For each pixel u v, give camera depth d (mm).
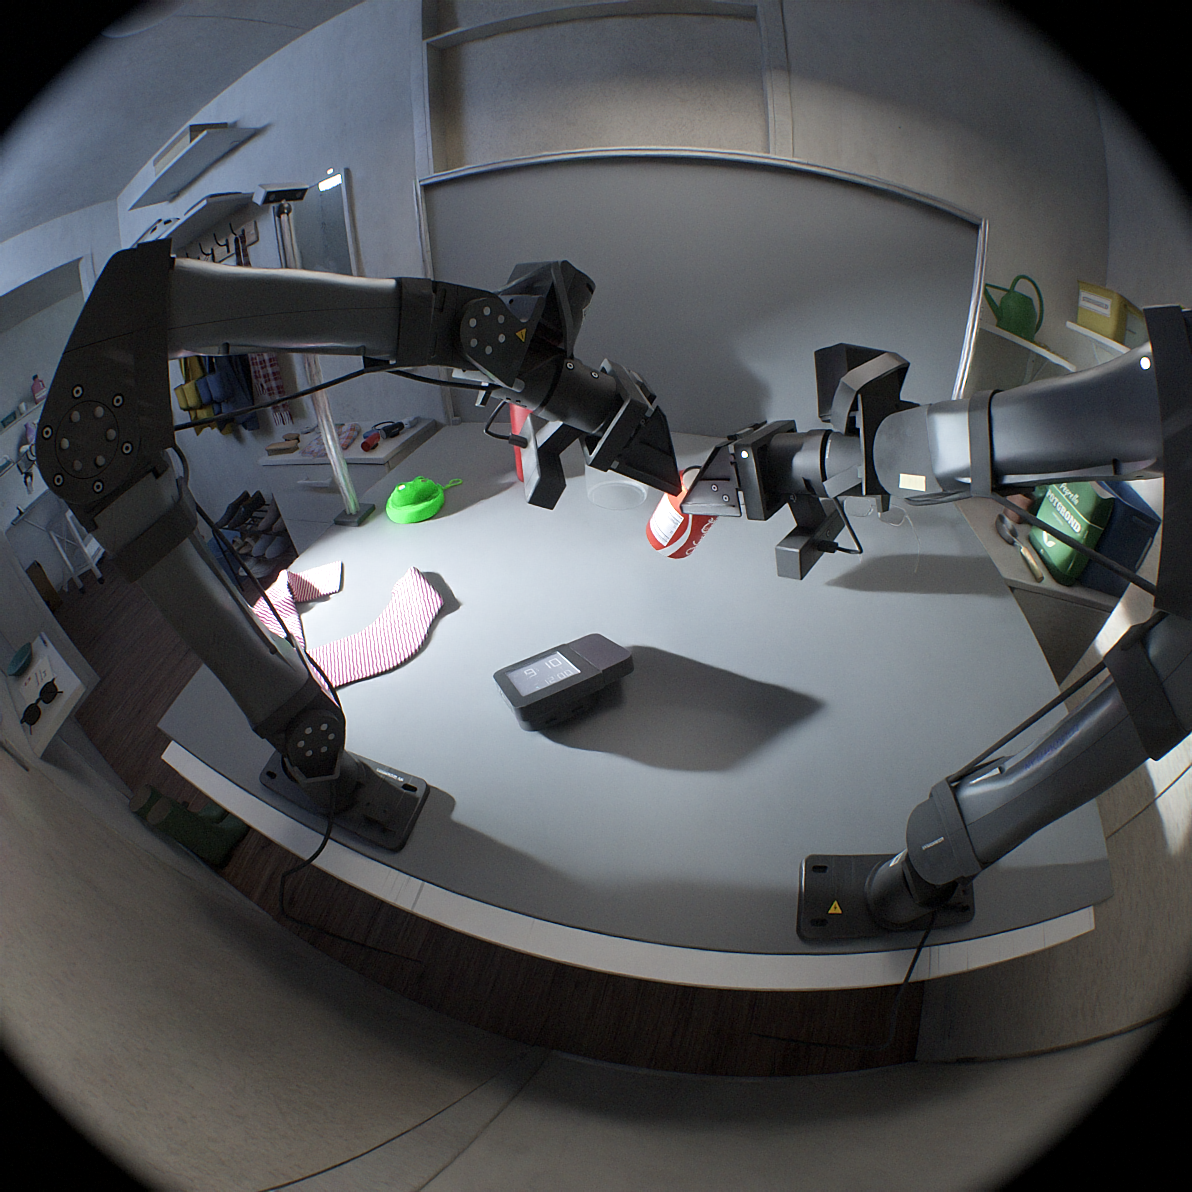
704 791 381
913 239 539
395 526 742
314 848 341
